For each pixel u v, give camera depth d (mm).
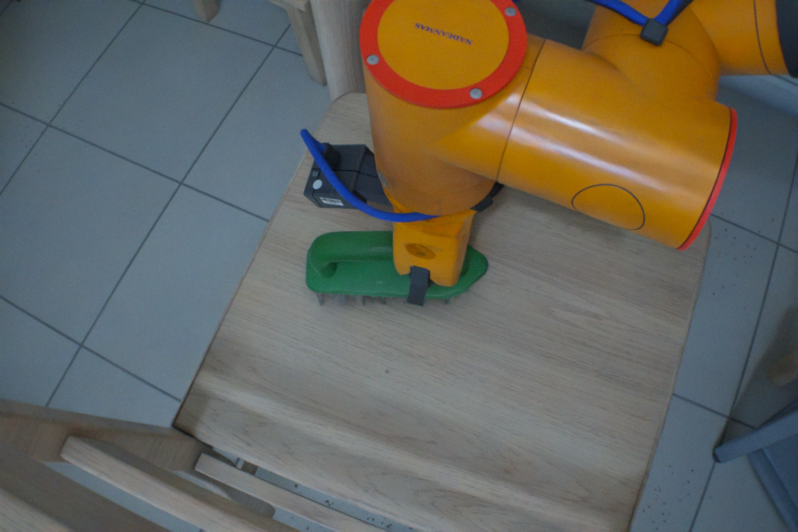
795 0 325
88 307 1189
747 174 1259
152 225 1246
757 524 1018
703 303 1164
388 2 352
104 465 416
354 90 923
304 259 716
